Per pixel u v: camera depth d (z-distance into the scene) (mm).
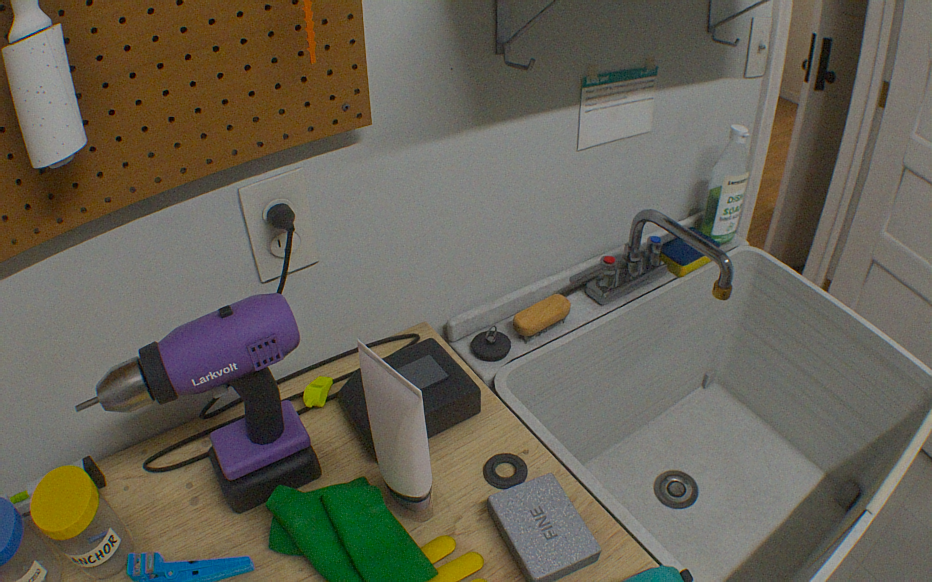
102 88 389
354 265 675
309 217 601
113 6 355
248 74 462
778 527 887
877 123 1459
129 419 597
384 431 477
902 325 1575
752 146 1018
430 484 518
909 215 1438
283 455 544
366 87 536
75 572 470
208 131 470
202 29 414
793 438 1014
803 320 929
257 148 507
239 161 504
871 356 818
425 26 554
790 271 928
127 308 532
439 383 631
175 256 537
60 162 361
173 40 404
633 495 967
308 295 660
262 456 531
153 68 408
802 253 2367
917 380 744
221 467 519
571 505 533
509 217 772
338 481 586
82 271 481
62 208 419
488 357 768
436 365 647
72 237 458
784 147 3512
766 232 2646
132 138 429
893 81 1312
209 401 600
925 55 1170
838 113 1935
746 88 919
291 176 563
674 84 809
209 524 536
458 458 609
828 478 951
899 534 1351
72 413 545
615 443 1051
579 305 863
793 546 853
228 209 546
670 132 864
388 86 572
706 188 1007
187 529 529
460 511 559
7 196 378
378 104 578
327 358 727
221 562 489
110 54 377
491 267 804
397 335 758
